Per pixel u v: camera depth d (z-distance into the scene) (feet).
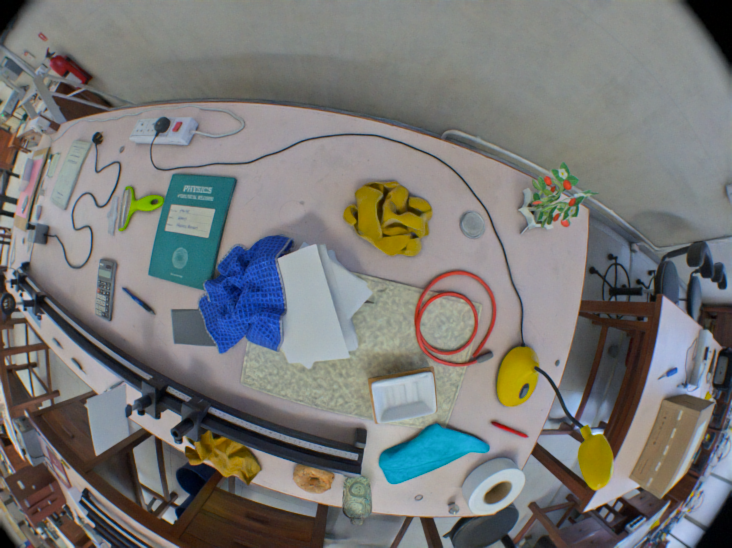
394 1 1.817
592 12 0.821
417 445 1.555
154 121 1.577
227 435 1.337
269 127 1.702
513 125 3.301
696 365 1.541
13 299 1.001
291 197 1.682
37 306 1.347
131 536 1.370
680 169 1.634
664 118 1.244
